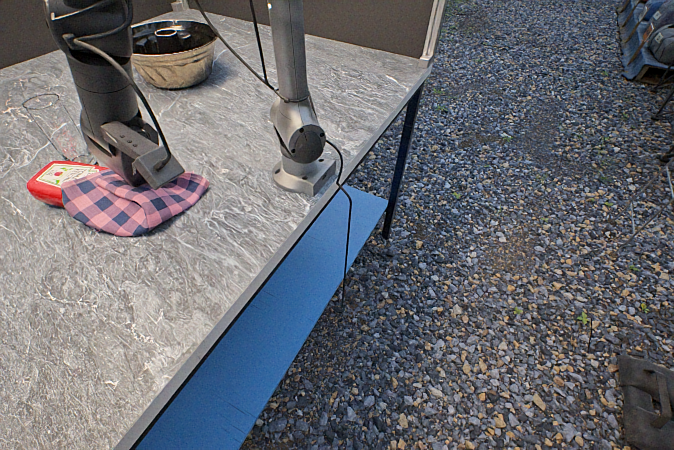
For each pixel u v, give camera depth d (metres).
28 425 0.353
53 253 0.504
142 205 0.509
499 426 1.079
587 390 1.165
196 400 0.913
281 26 0.430
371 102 0.839
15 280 0.471
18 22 0.912
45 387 0.378
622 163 2.060
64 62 0.955
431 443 1.042
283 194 0.603
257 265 0.497
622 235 1.658
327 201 0.666
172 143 0.701
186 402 0.910
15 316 0.435
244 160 0.668
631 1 3.994
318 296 1.138
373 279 1.451
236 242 0.526
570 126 2.351
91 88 0.395
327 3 1.050
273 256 0.513
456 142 2.174
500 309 1.372
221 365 0.977
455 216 1.722
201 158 0.669
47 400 0.370
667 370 1.136
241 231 0.541
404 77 0.940
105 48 0.366
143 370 0.393
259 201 0.589
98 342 0.414
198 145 0.699
